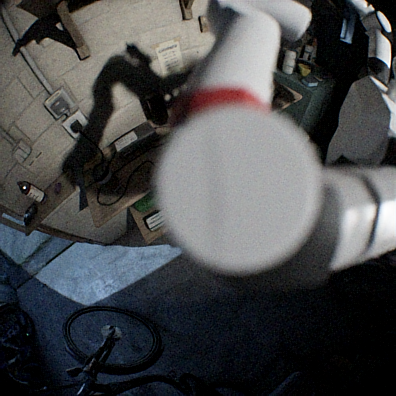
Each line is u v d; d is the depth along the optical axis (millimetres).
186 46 473
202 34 452
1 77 144
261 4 86
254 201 58
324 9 340
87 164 602
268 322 829
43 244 1440
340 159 244
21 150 335
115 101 511
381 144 116
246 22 81
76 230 899
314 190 52
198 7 337
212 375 653
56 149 481
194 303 1009
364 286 486
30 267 1301
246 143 59
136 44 379
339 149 230
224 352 765
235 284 71
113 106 522
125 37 338
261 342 752
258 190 58
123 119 593
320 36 653
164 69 516
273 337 751
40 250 1410
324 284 847
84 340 859
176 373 626
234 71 84
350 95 199
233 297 985
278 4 77
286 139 54
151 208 971
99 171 430
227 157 61
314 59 748
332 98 949
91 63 346
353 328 414
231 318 907
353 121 173
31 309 987
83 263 1269
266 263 61
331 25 536
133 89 516
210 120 62
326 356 454
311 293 848
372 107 116
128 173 540
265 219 57
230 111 60
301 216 53
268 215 57
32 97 284
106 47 332
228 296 996
